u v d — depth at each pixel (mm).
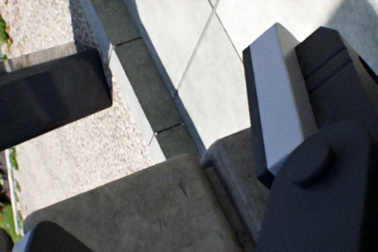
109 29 2200
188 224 320
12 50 4284
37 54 2522
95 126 2835
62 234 123
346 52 84
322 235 55
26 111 2311
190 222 321
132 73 2157
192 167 332
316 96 83
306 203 60
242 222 333
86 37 2475
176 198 324
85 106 2403
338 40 88
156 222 317
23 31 3670
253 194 332
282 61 87
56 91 2345
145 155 2295
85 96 2396
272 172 72
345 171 59
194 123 2049
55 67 2328
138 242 312
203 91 1900
